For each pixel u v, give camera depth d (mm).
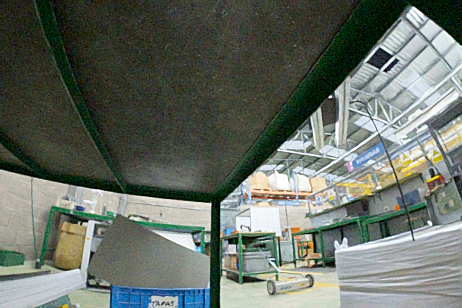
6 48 261
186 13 273
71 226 2133
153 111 489
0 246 1148
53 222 2451
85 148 661
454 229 259
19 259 1363
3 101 398
